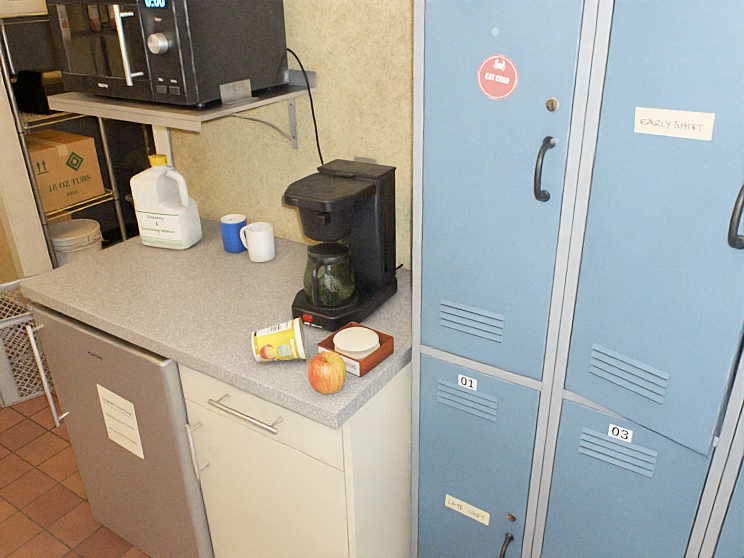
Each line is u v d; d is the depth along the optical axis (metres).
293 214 1.934
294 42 1.691
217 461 1.591
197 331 1.487
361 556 1.439
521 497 1.346
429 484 1.489
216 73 1.474
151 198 1.867
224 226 1.856
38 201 3.067
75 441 1.939
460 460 1.404
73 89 1.637
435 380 1.354
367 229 1.510
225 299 1.628
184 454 1.615
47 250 3.134
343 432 1.274
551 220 1.072
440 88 1.092
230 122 1.932
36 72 3.011
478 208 1.140
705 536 1.139
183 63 1.391
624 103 0.931
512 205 1.101
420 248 1.244
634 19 0.882
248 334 1.469
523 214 1.096
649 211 0.955
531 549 1.390
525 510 1.355
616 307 1.048
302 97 1.746
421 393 1.391
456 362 1.304
